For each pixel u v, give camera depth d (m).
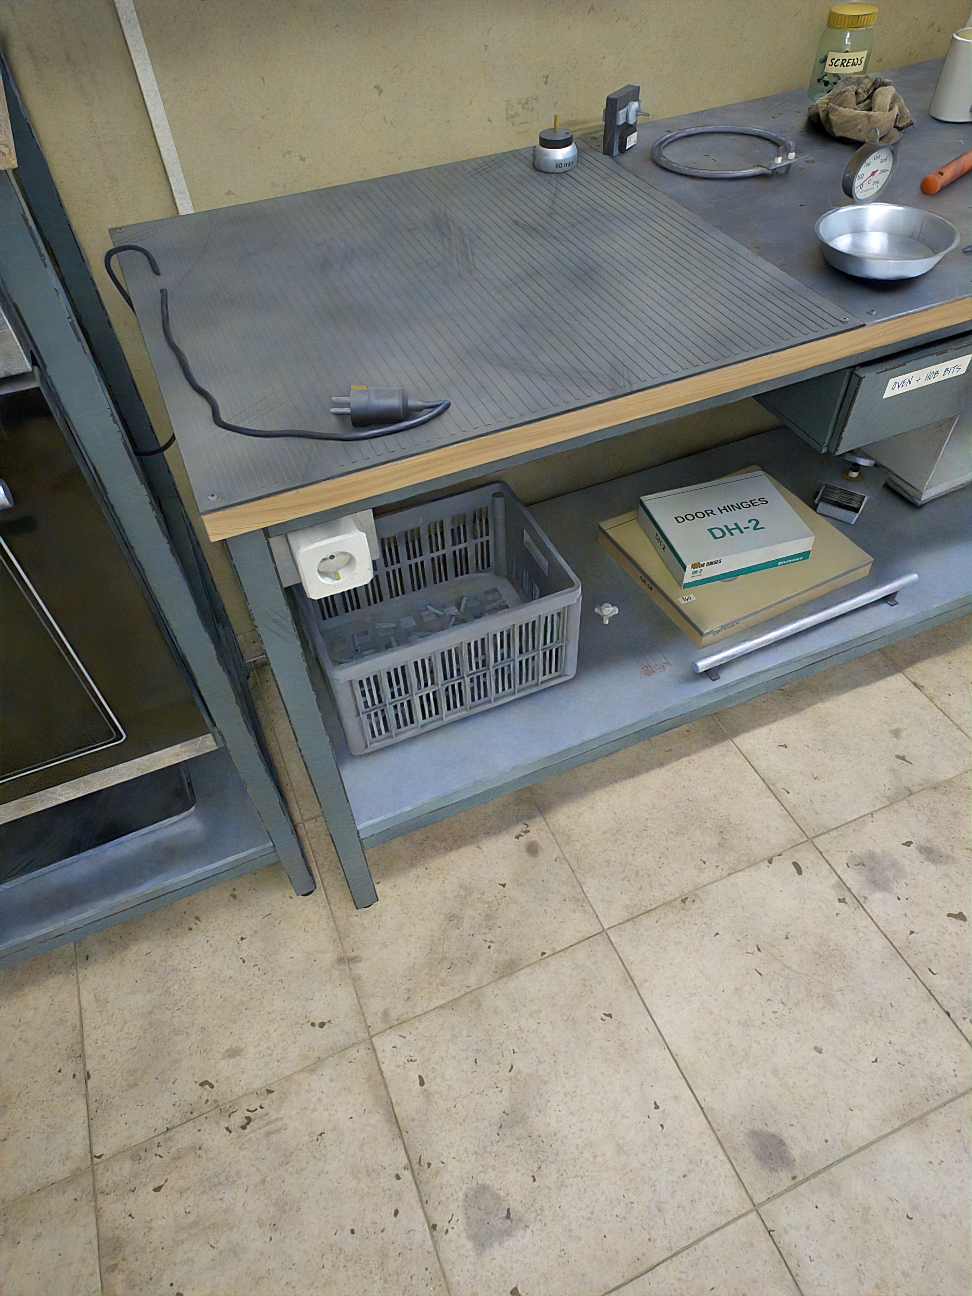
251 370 0.861
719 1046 1.231
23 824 1.316
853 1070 1.204
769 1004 1.267
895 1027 1.240
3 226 0.595
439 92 1.172
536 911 1.378
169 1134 1.186
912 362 0.964
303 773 1.578
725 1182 1.122
